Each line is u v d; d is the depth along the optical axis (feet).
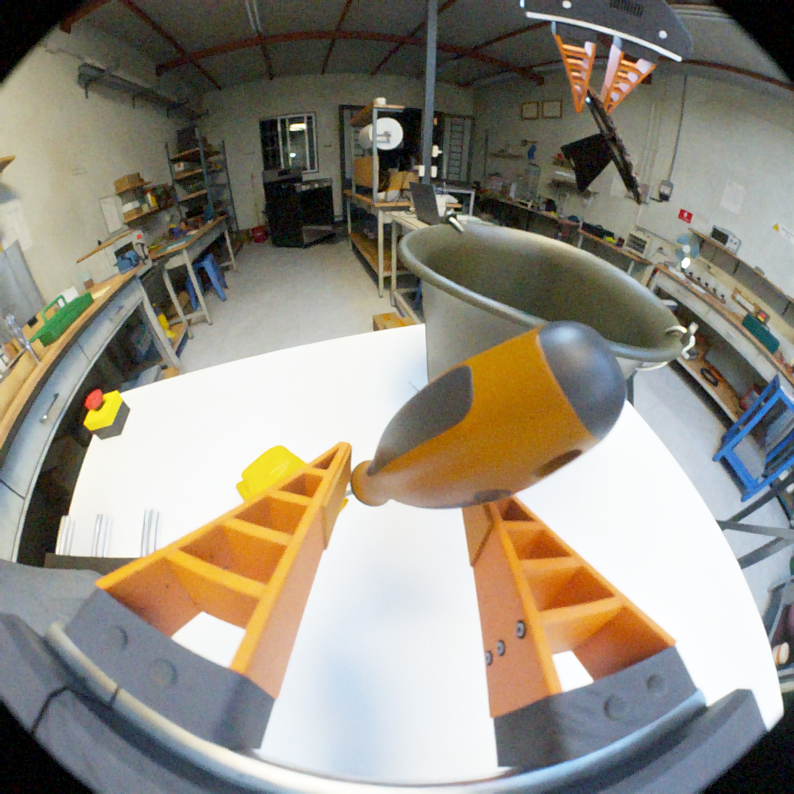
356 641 0.641
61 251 2.175
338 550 0.864
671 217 5.009
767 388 2.461
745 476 2.616
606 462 1.102
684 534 0.764
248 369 1.527
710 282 4.519
